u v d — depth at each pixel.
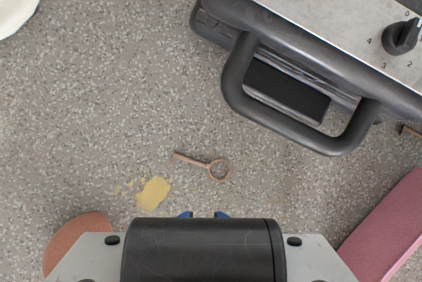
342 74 0.307
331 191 0.424
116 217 0.382
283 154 0.412
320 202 0.422
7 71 0.358
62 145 0.370
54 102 0.367
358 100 0.360
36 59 0.362
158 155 0.387
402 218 0.386
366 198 0.432
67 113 0.369
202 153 0.395
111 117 0.377
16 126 0.361
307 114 0.370
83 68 0.370
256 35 0.300
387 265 0.359
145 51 0.380
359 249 0.396
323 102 0.373
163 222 0.125
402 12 0.305
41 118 0.365
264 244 0.118
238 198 0.404
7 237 0.364
